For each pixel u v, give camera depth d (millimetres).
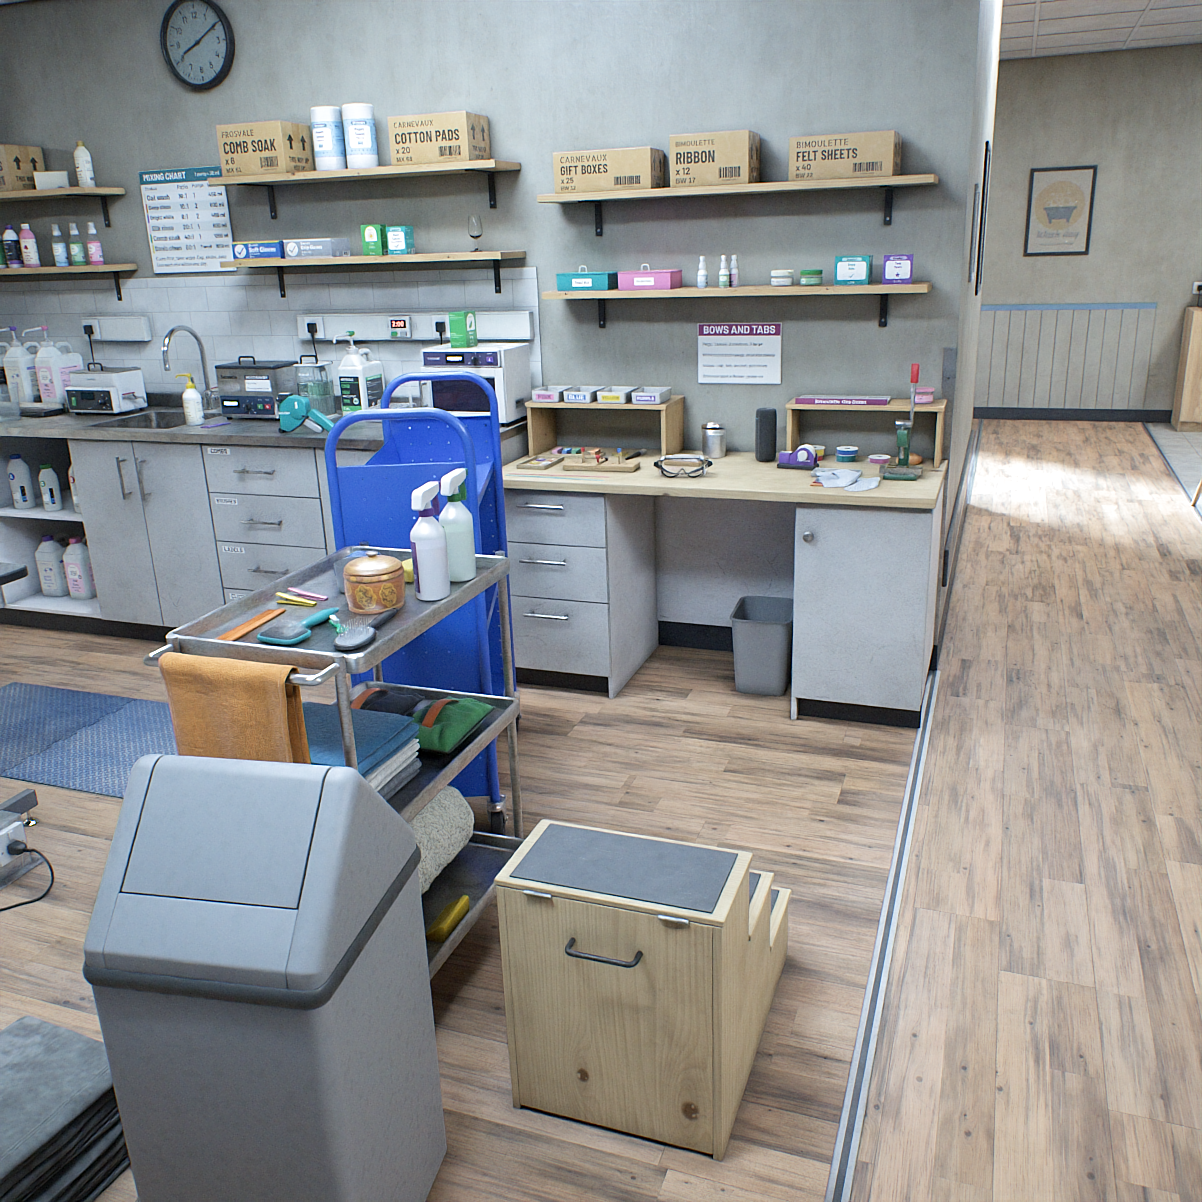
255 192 4264
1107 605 4501
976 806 2985
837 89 3431
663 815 2999
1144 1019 2168
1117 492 6354
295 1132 1469
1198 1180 1802
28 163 4473
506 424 3876
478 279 4044
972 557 5217
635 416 4003
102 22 4267
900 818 2934
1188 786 3048
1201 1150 1860
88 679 4118
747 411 3851
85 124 4439
